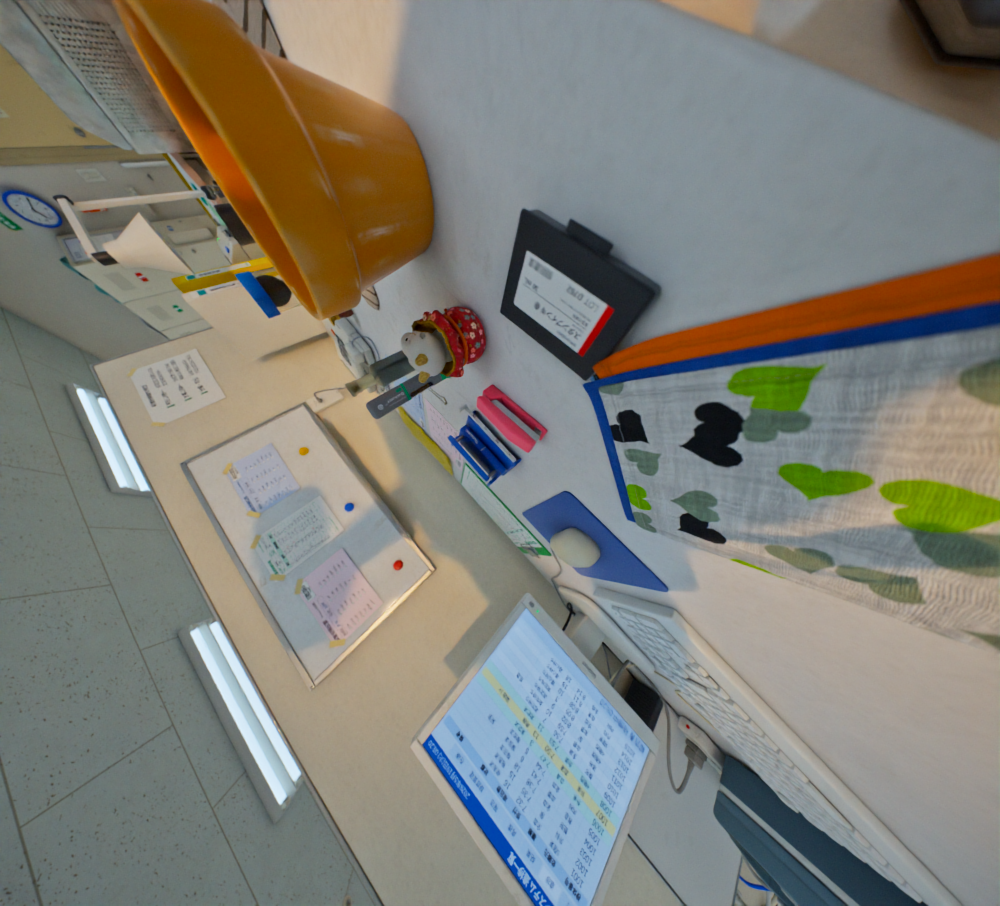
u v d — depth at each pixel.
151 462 0.660
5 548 1.004
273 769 1.252
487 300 0.205
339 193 0.130
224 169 0.158
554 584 0.668
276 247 0.195
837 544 0.118
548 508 0.374
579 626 0.549
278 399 0.817
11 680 0.813
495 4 0.095
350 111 0.128
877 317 0.075
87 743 0.855
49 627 0.964
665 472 0.172
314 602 0.592
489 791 0.374
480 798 0.368
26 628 0.914
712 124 0.077
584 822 0.378
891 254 0.068
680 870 0.441
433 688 0.576
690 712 0.479
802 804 0.293
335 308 0.175
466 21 0.104
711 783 0.507
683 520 0.186
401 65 0.136
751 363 0.103
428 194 0.174
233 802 1.061
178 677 1.209
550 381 0.209
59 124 1.452
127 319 2.240
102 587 1.195
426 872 0.451
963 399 0.071
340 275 0.152
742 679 0.262
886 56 0.292
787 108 0.066
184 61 0.084
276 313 0.451
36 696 0.833
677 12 0.070
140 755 0.938
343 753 0.500
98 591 1.172
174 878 0.812
